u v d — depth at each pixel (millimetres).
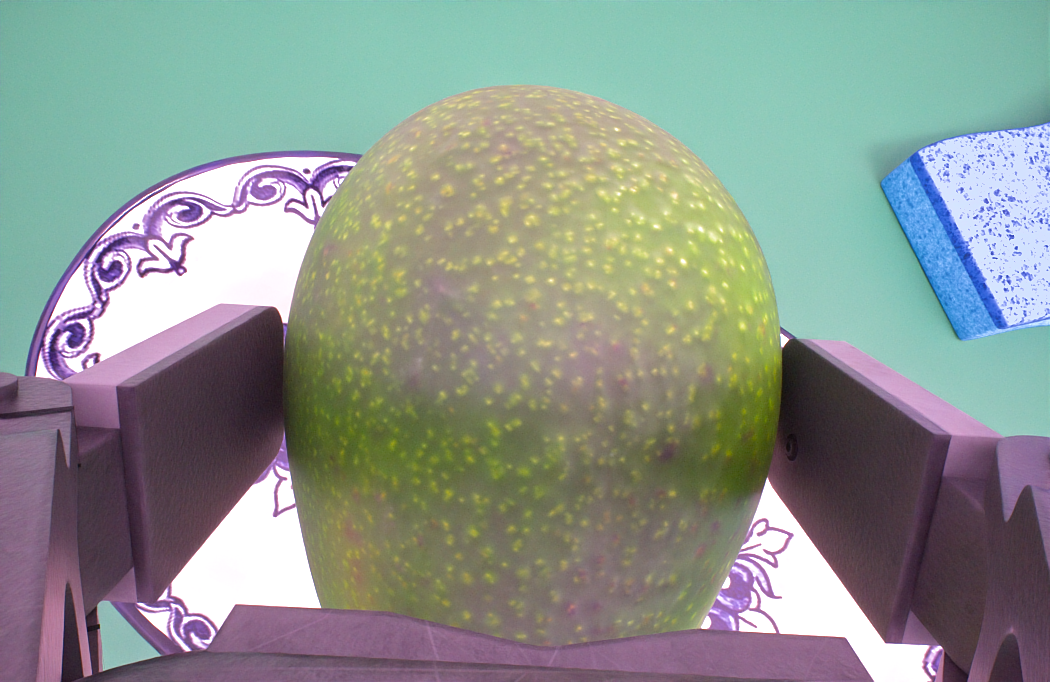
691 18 269
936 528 64
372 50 264
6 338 240
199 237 233
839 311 247
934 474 64
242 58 263
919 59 267
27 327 241
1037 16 272
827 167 258
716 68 265
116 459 62
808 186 256
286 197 232
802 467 90
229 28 265
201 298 235
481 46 265
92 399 62
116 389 61
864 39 268
